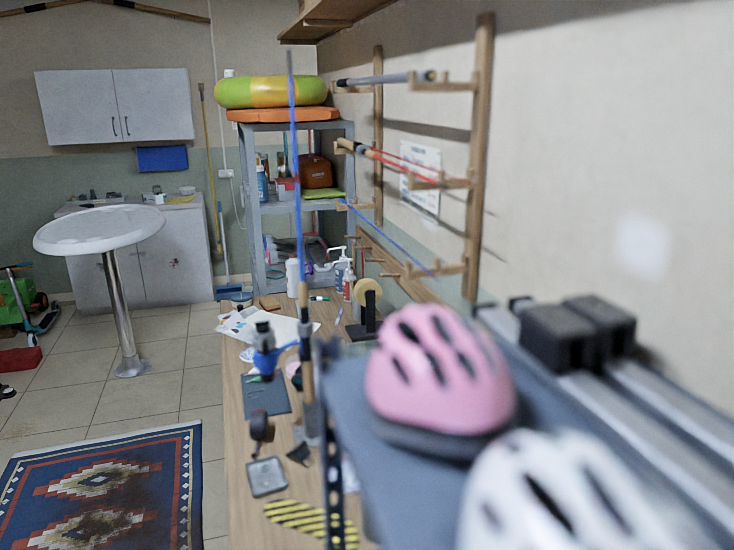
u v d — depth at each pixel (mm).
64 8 3644
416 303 1574
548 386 633
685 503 442
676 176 613
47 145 3916
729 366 570
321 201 2162
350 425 565
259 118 1809
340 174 2398
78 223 2911
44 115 3602
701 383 610
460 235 1221
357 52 1900
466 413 474
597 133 737
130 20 3791
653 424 519
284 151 4061
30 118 3820
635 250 691
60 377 3159
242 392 1440
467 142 1134
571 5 757
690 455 472
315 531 976
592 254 777
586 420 566
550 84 829
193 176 4311
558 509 426
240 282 4733
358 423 568
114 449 2498
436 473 491
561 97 806
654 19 616
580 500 316
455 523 433
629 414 536
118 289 3022
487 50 975
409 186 1040
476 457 512
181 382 3096
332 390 632
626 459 504
